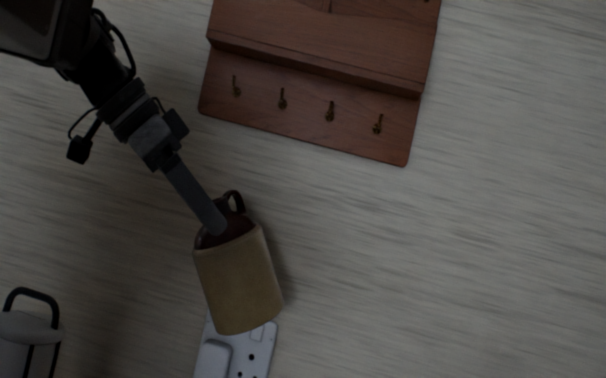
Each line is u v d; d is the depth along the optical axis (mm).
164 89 938
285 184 918
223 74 921
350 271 905
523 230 892
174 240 924
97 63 674
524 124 900
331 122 906
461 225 898
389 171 909
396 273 900
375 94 904
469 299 891
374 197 908
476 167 901
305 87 912
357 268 904
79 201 937
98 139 940
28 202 942
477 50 910
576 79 898
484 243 894
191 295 918
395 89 863
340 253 907
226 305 715
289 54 852
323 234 910
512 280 889
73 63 571
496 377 883
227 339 902
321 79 911
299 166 918
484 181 899
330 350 901
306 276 909
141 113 682
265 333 899
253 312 716
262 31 856
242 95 917
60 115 946
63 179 941
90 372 922
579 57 900
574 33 902
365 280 903
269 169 921
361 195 910
